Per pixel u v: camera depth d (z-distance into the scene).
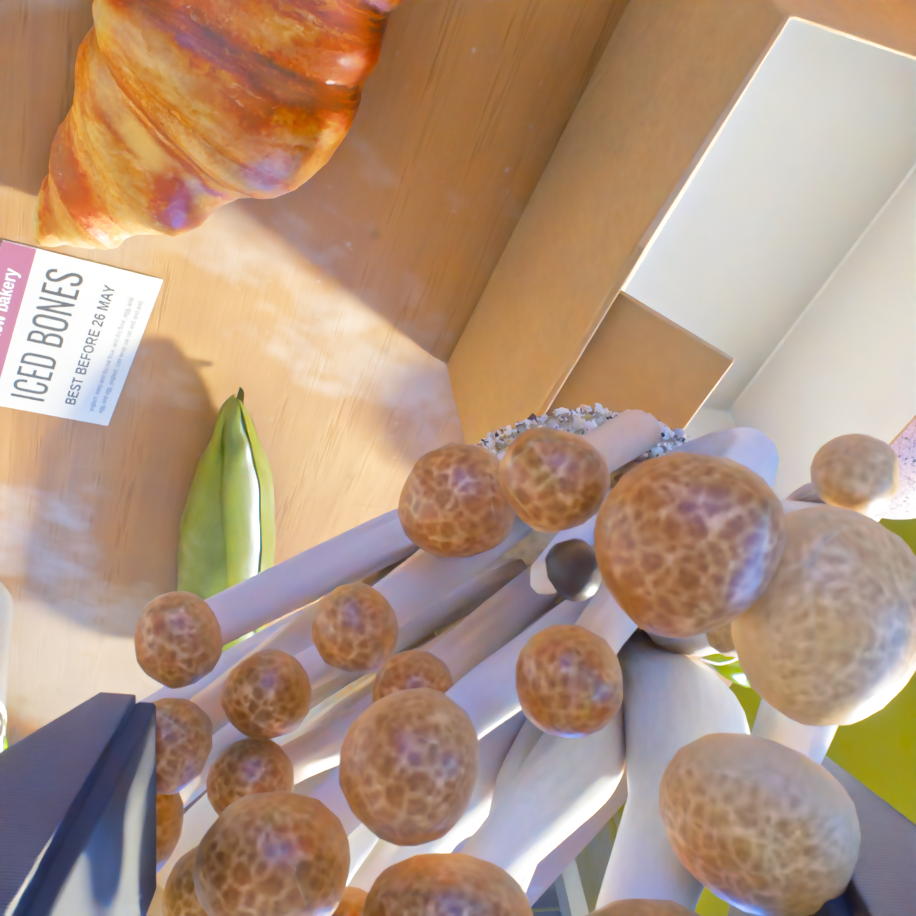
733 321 0.405
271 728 0.116
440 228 0.352
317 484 0.432
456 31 0.304
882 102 0.345
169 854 0.123
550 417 0.150
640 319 0.161
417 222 0.349
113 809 0.098
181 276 0.348
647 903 0.090
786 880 0.090
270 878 0.095
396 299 0.370
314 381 0.391
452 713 0.090
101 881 0.096
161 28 0.256
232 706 0.116
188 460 0.409
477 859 0.096
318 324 0.372
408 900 0.092
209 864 0.097
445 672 0.113
